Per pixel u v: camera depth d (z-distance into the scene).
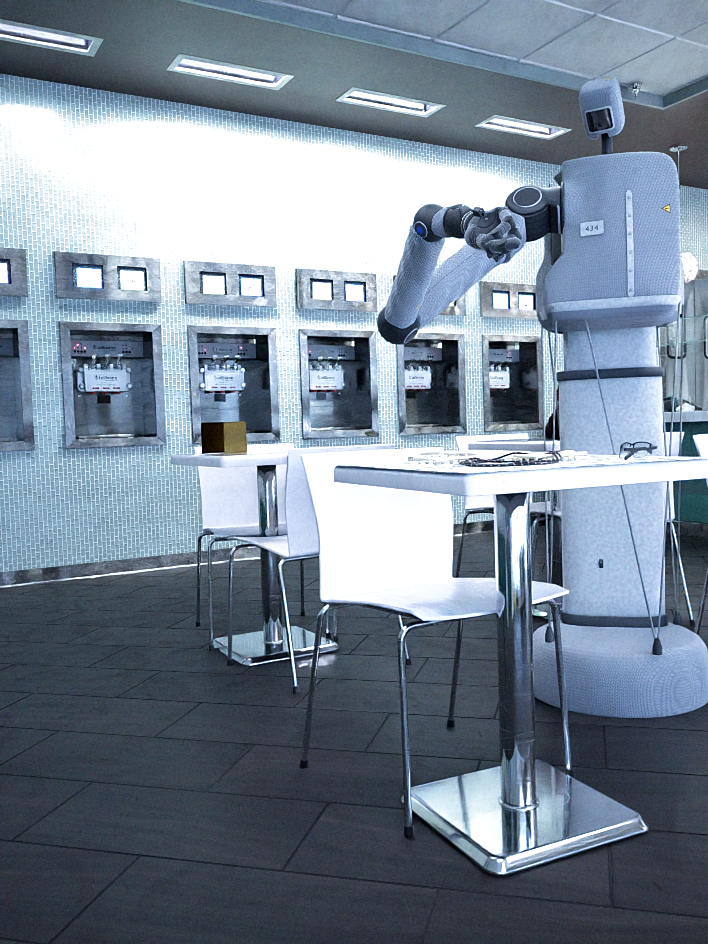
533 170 6.733
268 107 5.424
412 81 5.091
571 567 2.773
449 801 1.856
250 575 5.008
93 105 5.045
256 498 3.742
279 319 5.686
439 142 6.209
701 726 2.330
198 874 1.639
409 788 1.762
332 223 5.860
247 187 5.544
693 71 5.246
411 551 2.234
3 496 4.866
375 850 1.709
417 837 1.757
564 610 2.811
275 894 1.560
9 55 4.565
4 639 3.616
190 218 5.360
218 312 5.472
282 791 2.003
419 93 5.279
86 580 5.025
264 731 2.406
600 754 2.159
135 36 4.396
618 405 2.691
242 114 5.510
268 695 2.731
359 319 5.991
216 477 3.693
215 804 1.945
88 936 1.448
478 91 5.278
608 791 1.944
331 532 2.092
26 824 1.876
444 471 1.500
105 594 4.563
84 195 5.036
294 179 5.708
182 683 2.894
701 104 5.627
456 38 4.688
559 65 5.091
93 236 5.069
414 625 1.781
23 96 4.851
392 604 1.844
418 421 6.601
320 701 2.653
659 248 2.436
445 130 5.959
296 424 5.773
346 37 4.479
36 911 1.530
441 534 2.276
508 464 1.590
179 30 4.347
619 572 2.723
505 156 6.588
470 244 1.864
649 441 2.683
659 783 1.977
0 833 1.837
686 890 1.527
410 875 1.610
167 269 5.298
